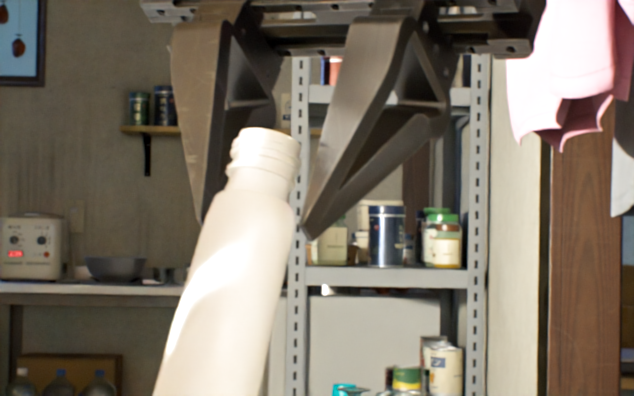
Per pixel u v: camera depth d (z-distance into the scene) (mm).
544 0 511
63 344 5151
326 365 4041
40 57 5237
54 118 5176
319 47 537
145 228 5160
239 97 546
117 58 5180
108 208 5164
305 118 3286
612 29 970
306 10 521
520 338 2754
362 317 4044
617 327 2417
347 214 5153
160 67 5177
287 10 524
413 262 4560
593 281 2420
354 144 473
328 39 537
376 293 4359
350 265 3575
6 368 5151
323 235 3417
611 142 2426
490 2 488
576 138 2427
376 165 487
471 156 3278
